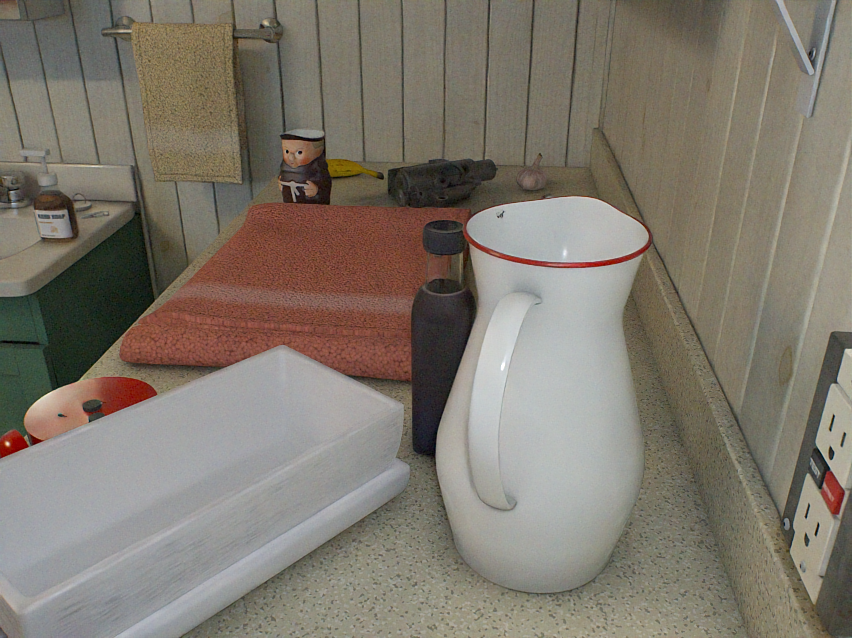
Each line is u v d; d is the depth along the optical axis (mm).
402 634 531
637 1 1197
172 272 1795
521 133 1577
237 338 835
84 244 1497
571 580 556
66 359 1462
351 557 597
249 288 968
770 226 572
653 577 578
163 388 818
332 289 965
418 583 573
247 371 681
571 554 535
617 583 573
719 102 720
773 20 585
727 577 578
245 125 1578
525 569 545
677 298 827
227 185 1688
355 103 1583
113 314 1635
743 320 624
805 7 523
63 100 1639
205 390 653
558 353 488
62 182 1701
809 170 504
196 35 1468
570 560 539
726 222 682
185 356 839
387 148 1617
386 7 1496
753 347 604
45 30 1578
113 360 871
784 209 545
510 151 1595
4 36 1592
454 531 581
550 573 546
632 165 1175
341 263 1041
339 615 546
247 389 687
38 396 1432
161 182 1700
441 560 594
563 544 526
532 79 1529
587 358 492
